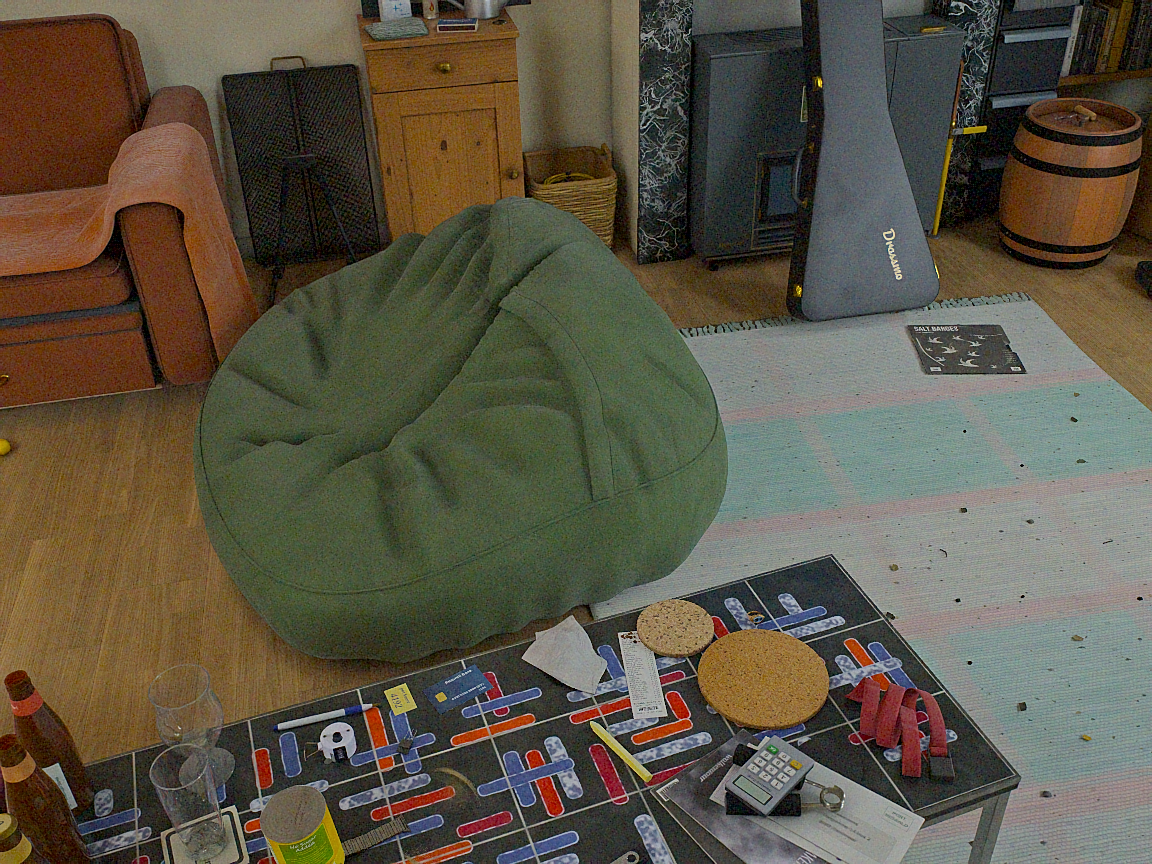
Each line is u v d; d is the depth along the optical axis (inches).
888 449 105.71
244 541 82.93
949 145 137.19
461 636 81.60
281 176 137.80
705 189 130.47
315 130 137.96
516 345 87.23
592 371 83.82
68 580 94.01
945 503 98.78
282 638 83.34
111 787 57.36
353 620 78.34
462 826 54.76
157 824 55.42
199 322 108.93
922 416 110.09
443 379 89.89
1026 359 118.32
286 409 93.79
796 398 113.40
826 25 117.19
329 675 84.27
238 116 134.15
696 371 90.52
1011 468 102.71
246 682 83.93
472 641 82.82
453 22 123.68
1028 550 93.34
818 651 63.56
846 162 119.98
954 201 144.24
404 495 81.71
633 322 88.11
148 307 107.03
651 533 84.29
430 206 132.87
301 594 79.05
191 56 130.32
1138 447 104.82
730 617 66.03
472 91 126.09
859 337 123.12
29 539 98.65
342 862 52.70
